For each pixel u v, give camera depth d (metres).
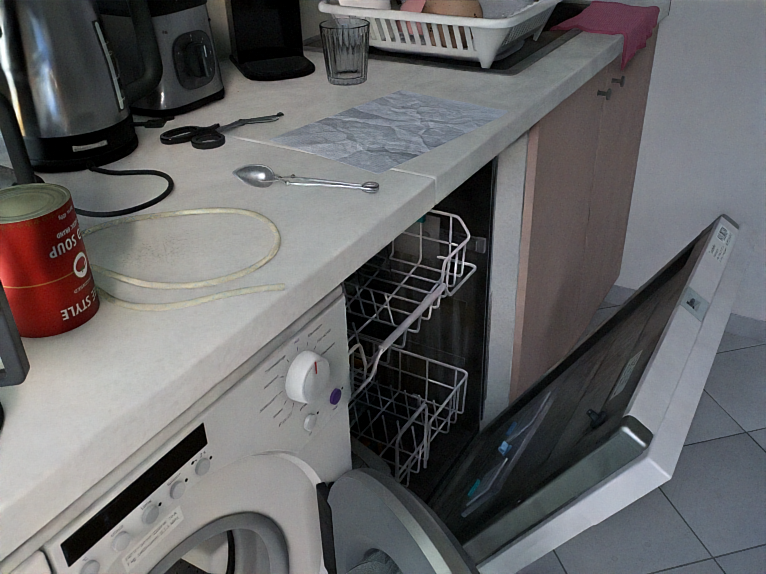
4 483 0.503
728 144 1.948
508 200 1.384
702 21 1.846
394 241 1.499
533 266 1.463
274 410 0.761
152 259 0.767
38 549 0.546
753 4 1.774
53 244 0.617
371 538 0.749
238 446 0.721
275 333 0.708
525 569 1.502
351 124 1.107
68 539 0.557
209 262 0.758
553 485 0.845
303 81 1.310
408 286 1.411
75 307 0.652
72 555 0.564
